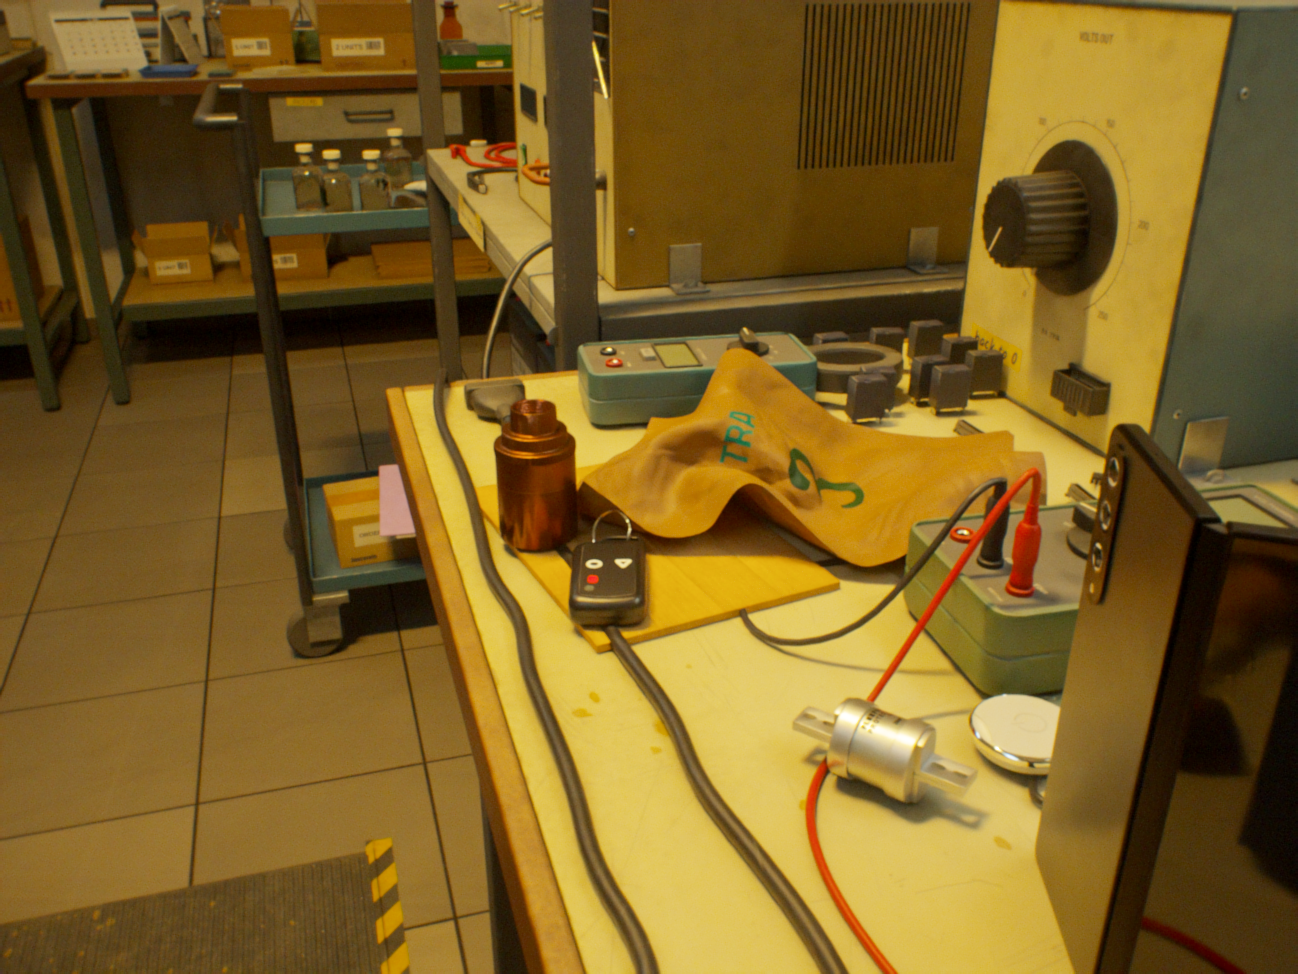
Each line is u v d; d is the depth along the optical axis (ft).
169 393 10.940
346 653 6.897
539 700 1.498
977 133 3.252
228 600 7.458
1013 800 1.357
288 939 4.889
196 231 11.689
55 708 6.395
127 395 10.612
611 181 3.045
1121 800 1.009
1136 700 0.980
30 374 11.428
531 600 1.774
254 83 9.714
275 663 6.800
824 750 1.441
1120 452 1.025
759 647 1.654
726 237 3.162
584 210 2.800
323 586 6.641
